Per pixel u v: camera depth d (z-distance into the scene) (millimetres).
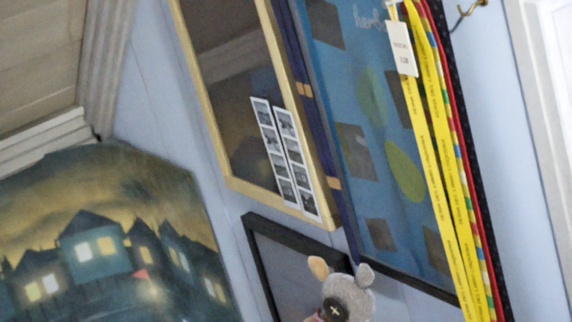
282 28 1467
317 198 1591
